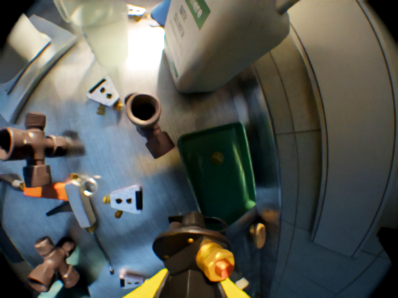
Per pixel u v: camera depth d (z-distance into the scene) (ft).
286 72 0.440
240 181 0.834
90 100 0.392
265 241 0.970
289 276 0.734
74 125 0.360
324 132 0.331
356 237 0.195
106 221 0.425
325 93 0.272
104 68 0.407
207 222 0.338
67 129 0.341
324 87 0.266
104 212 0.425
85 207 0.340
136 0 0.403
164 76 0.572
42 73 0.210
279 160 0.670
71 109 0.345
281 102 0.541
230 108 0.802
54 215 0.278
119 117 0.472
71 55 0.294
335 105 0.253
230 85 0.772
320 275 0.397
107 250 0.403
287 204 0.698
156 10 0.443
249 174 0.801
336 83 0.220
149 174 0.547
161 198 0.574
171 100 0.598
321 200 0.391
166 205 0.586
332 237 0.316
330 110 0.277
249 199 0.867
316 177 0.470
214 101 0.734
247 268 1.058
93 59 0.367
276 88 0.532
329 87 0.249
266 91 0.596
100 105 0.402
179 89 0.563
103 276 0.352
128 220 0.482
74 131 0.361
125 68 0.463
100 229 0.403
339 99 0.232
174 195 0.609
